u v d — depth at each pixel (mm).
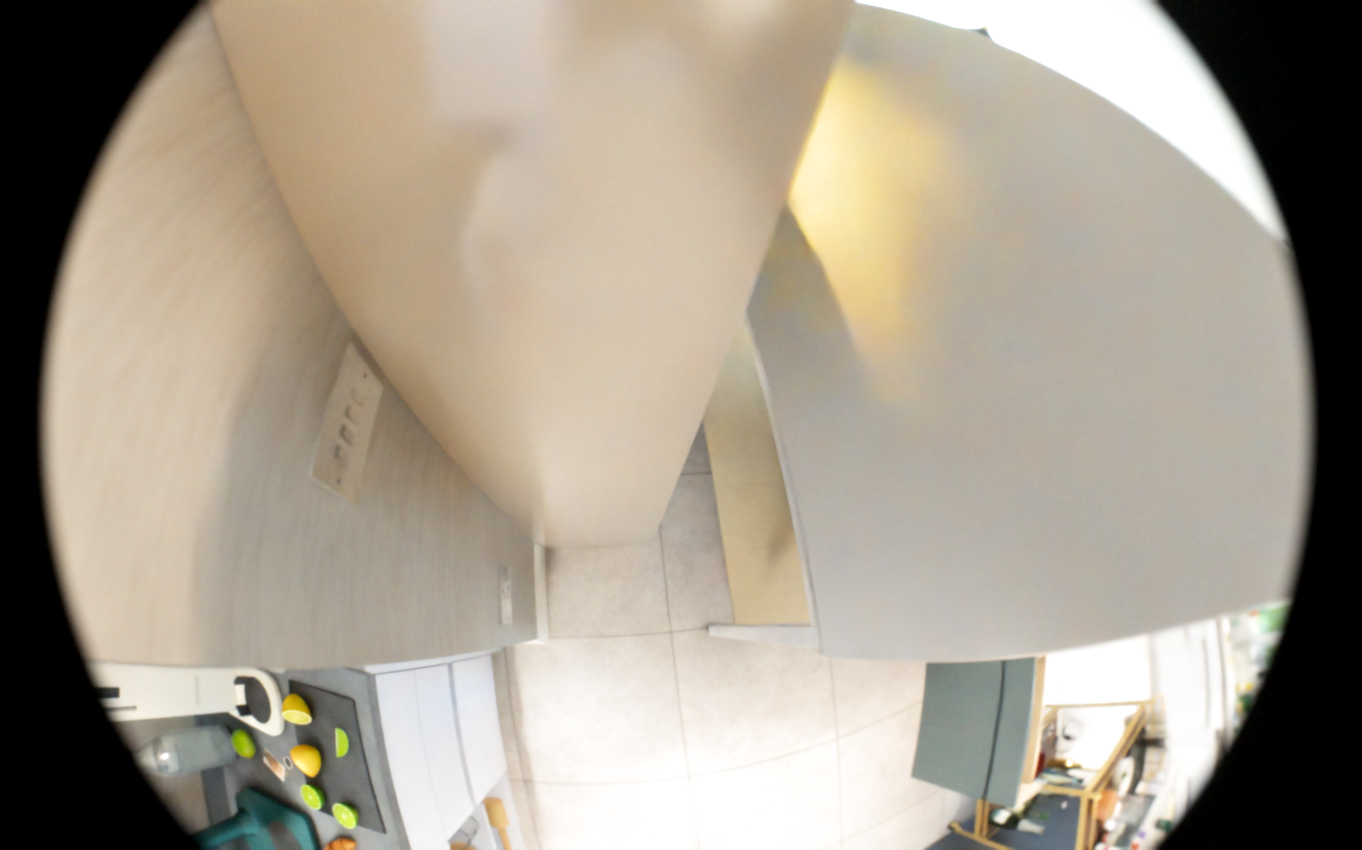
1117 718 901
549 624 1207
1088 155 94
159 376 65
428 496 488
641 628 1251
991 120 160
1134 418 107
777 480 1337
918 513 325
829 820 881
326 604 216
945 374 286
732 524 1242
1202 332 53
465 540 620
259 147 99
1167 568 71
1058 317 161
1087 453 145
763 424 1435
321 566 223
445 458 566
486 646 621
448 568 525
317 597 206
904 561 340
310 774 203
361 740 300
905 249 314
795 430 596
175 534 71
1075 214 123
